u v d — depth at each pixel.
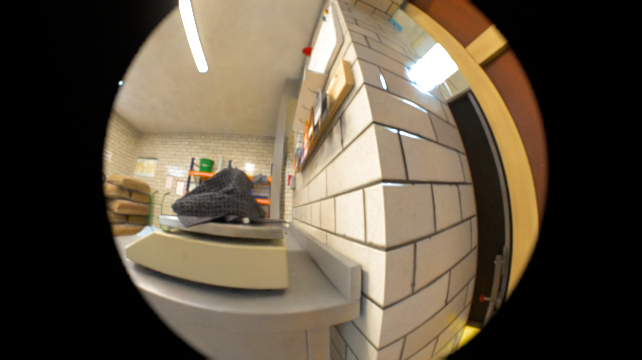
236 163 2.870
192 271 0.138
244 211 0.275
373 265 0.172
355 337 0.163
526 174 0.150
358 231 0.222
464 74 0.294
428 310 0.148
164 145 2.304
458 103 0.615
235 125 2.658
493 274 0.322
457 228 0.217
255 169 2.976
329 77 0.442
